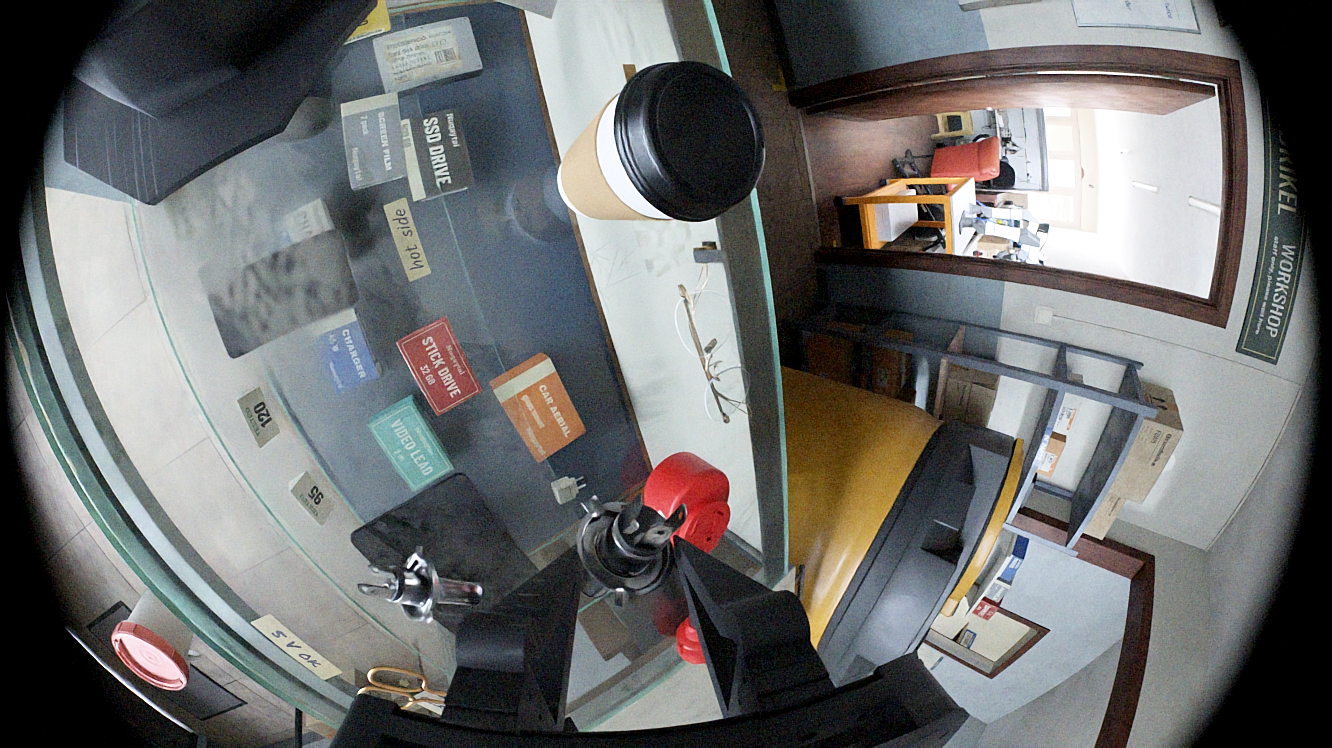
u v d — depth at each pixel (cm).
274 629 11.6
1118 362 76.4
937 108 146.8
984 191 325.3
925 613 52.3
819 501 81.5
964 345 141.6
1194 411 45.9
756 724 5.4
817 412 101.7
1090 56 43.1
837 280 190.3
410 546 32.1
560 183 18.0
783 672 6.6
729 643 10.3
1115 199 248.9
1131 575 61.5
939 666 210.2
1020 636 223.5
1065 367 87.2
